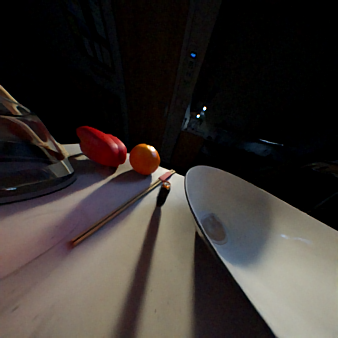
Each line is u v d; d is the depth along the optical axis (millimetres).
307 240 113
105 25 1087
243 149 2441
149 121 1456
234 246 127
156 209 143
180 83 1108
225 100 2179
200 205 161
